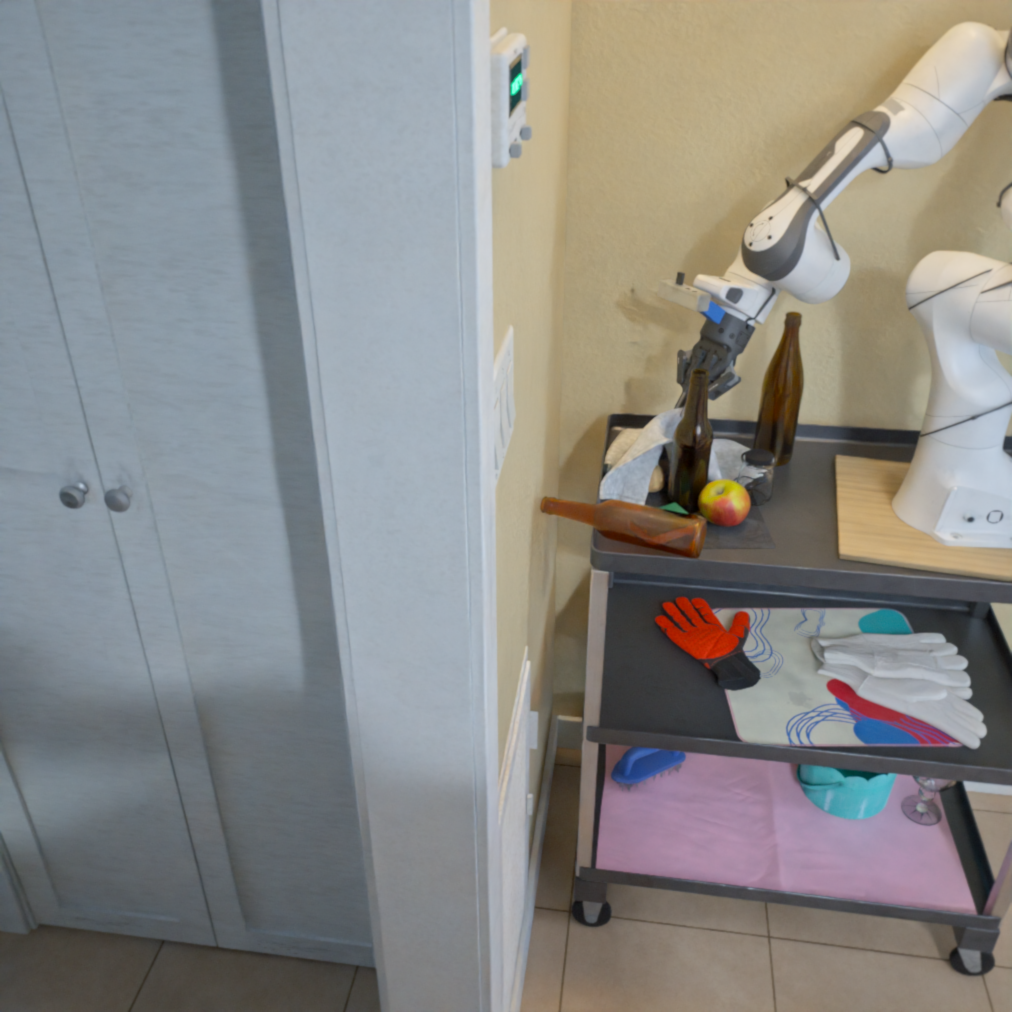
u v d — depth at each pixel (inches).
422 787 42.50
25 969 72.47
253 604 55.81
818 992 70.61
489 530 36.85
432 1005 50.82
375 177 29.17
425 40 27.03
